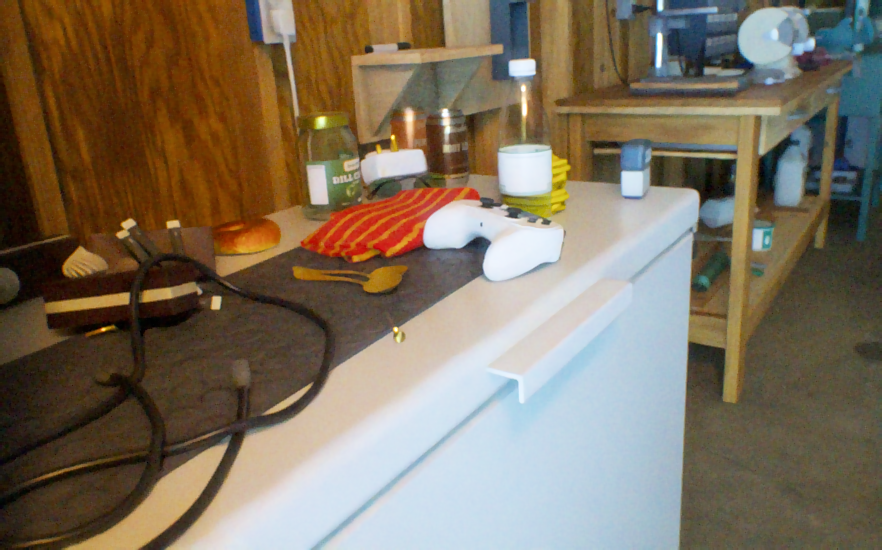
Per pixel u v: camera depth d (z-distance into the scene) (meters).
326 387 0.522
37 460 0.444
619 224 0.890
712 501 1.684
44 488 0.415
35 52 0.998
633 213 0.937
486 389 0.585
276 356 0.569
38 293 0.760
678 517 1.190
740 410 2.062
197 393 0.517
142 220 1.164
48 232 0.953
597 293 0.721
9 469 0.436
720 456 1.853
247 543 0.385
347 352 0.568
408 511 0.518
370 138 1.439
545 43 2.197
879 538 1.532
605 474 0.863
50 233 0.956
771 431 1.948
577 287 0.717
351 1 1.502
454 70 1.565
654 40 2.120
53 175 0.950
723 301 2.209
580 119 2.129
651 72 2.145
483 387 0.580
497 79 1.783
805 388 2.158
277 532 0.403
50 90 1.021
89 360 0.585
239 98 1.254
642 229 0.873
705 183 3.647
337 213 0.969
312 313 0.635
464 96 1.698
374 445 0.469
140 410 0.498
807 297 2.836
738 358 2.057
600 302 0.697
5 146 0.937
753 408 2.068
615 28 2.470
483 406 0.611
